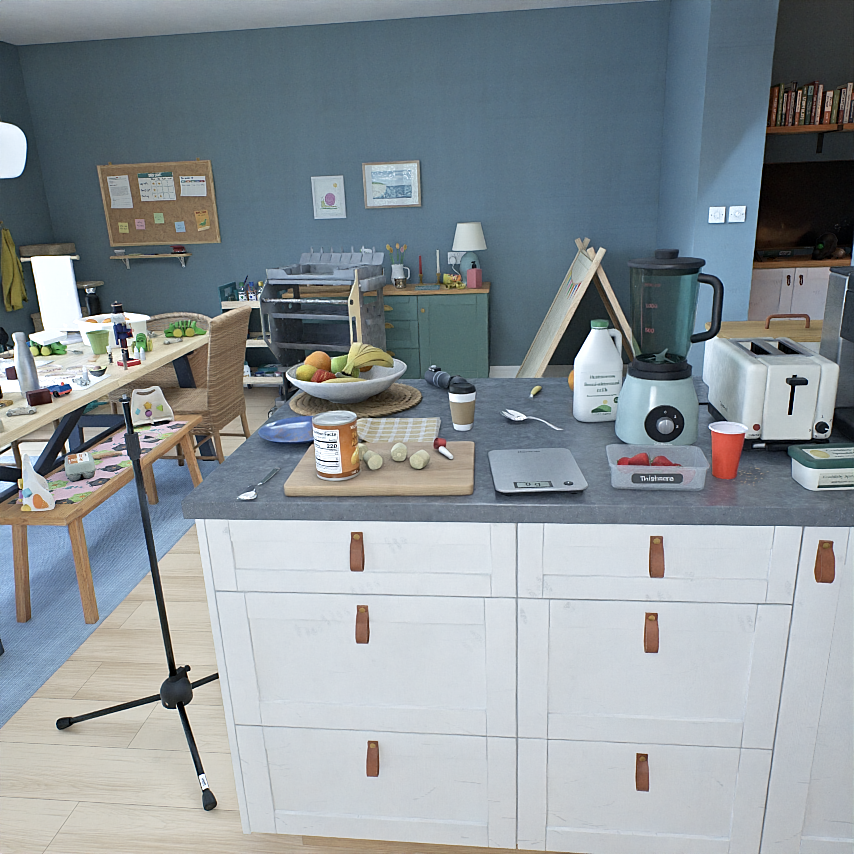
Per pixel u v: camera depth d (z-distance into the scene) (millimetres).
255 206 5531
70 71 5370
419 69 5106
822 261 4774
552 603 1382
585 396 1721
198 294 5798
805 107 4672
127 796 1893
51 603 2823
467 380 2177
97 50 5303
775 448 1473
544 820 1548
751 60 3894
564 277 5444
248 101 5298
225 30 5157
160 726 2142
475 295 5127
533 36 4963
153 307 5874
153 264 5762
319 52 5143
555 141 5156
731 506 1267
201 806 1852
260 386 5965
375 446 1573
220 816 1820
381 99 5195
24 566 2671
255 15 4771
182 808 1849
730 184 4097
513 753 1502
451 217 5398
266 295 4706
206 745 2059
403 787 1573
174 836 1768
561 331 4540
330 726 1532
